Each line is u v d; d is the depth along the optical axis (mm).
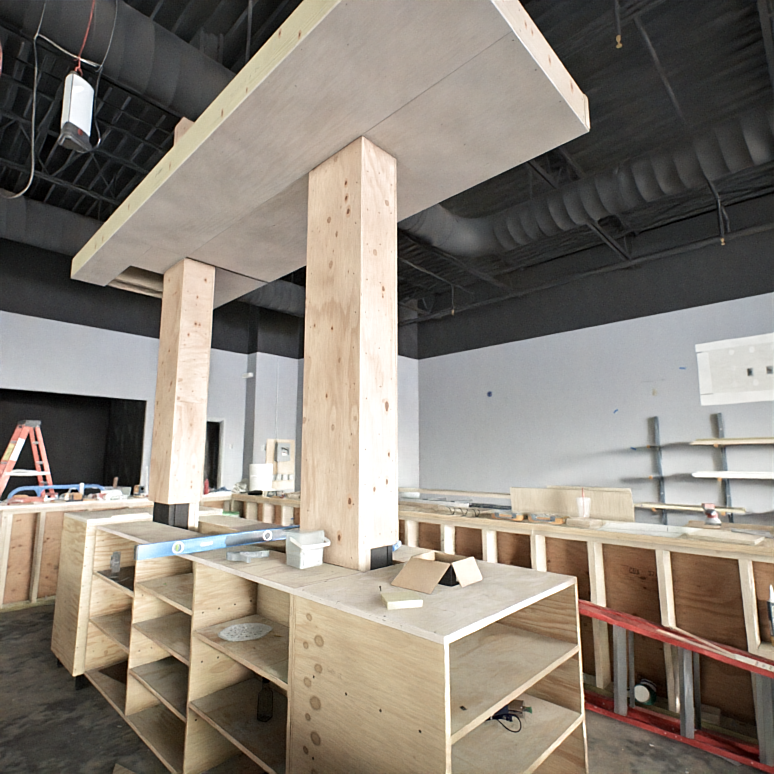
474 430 8177
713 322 5901
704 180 3790
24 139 4732
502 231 4849
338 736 1281
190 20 3451
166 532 2635
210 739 1923
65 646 2935
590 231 6559
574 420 6984
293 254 3141
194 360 3176
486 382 8113
